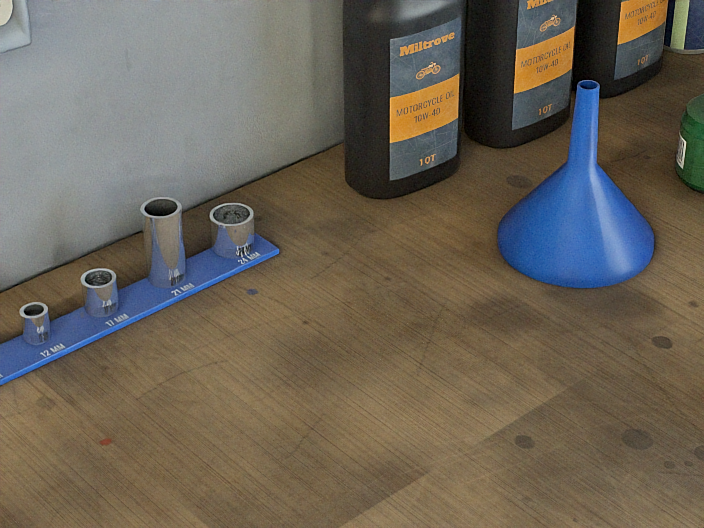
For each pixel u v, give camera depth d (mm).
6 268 1181
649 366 1099
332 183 1304
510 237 1206
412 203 1277
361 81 1224
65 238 1207
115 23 1152
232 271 1192
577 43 1401
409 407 1064
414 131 1254
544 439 1036
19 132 1136
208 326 1142
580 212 1176
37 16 1104
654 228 1244
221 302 1166
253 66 1261
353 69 1226
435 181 1296
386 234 1240
